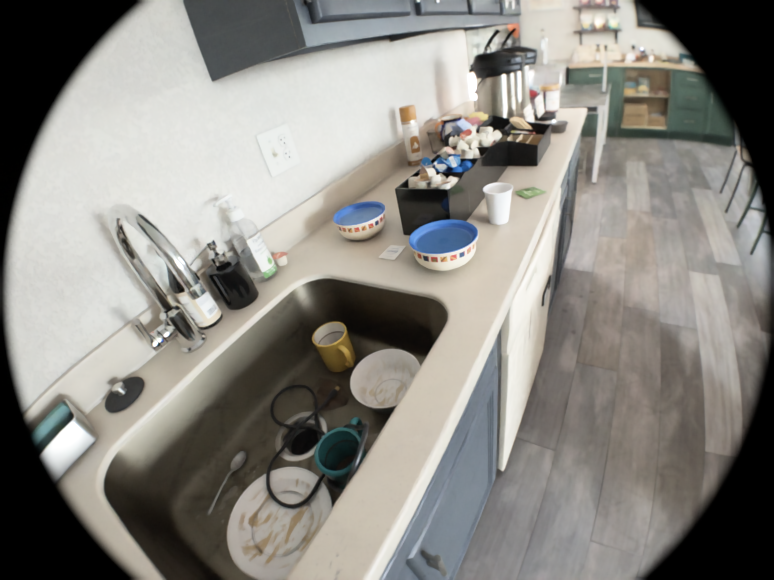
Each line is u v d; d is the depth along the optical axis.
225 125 0.742
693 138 3.379
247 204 0.835
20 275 0.460
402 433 0.434
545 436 1.266
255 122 0.806
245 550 0.505
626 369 1.410
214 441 0.669
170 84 0.618
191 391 0.614
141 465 0.542
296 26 0.516
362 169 1.172
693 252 1.913
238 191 0.807
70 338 0.551
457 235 0.721
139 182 0.613
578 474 1.123
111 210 0.440
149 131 0.607
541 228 0.804
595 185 2.894
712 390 1.215
